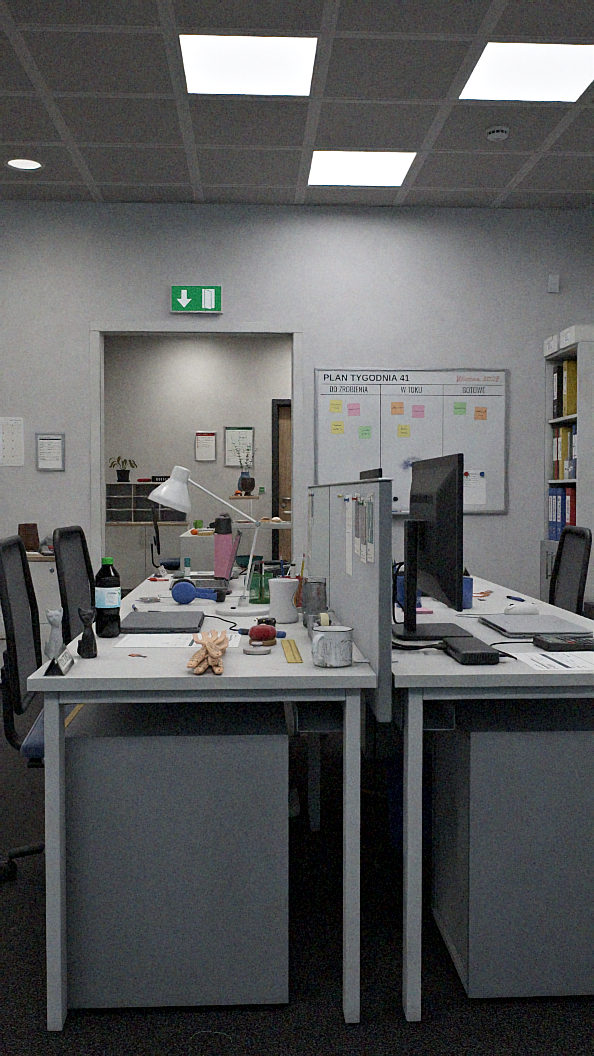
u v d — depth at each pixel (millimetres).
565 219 5816
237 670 1954
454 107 4272
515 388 5832
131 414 10273
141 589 3585
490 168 5078
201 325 5713
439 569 2234
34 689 1869
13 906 2513
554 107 4269
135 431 10281
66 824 1961
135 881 1972
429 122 4446
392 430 5788
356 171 5135
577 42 3644
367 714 3823
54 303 5678
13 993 2074
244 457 10344
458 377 5799
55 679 1870
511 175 5191
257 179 5261
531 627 2453
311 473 5786
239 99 4188
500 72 3918
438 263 5785
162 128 4522
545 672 1932
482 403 5811
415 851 1932
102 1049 1866
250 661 2058
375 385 5775
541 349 5833
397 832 2892
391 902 2540
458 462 2132
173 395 10289
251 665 2011
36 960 2222
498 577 5863
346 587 2545
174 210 5697
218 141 4691
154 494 2819
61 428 5702
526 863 2012
